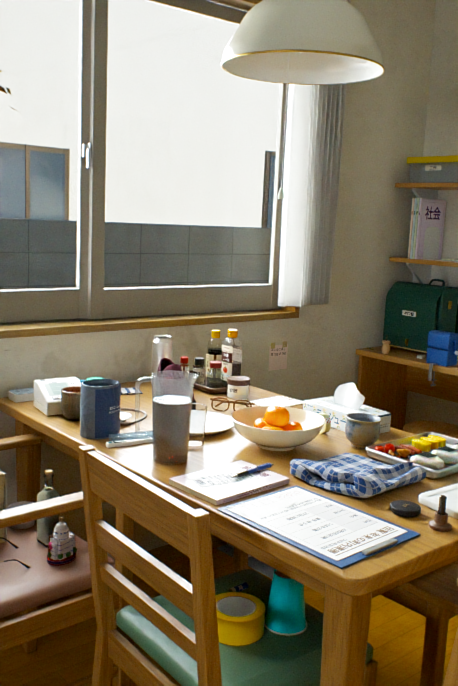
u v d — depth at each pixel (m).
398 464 1.655
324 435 1.993
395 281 3.406
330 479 1.588
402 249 3.402
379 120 3.166
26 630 1.599
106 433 1.866
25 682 2.024
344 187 3.091
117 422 1.894
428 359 3.014
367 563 1.250
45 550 1.832
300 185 2.795
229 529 1.413
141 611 1.399
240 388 2.340
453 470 1.712
